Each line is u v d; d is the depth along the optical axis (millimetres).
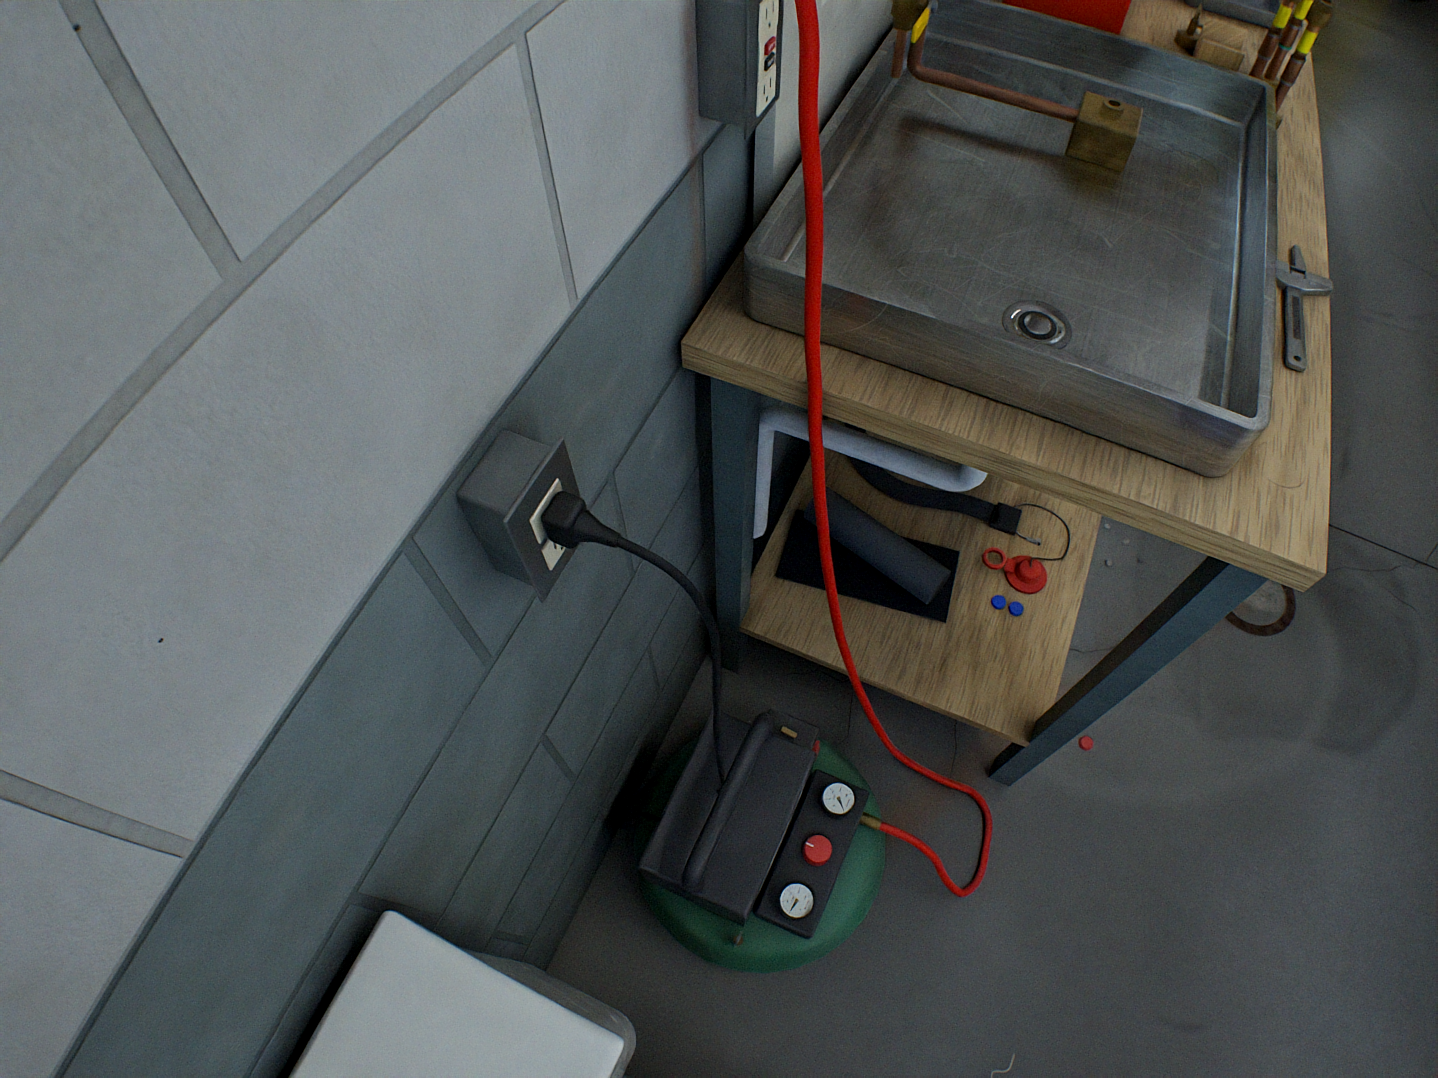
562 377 581
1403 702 1404
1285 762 1362
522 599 657
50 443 244
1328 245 2084
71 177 217
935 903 1276
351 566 430
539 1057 517
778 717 1180
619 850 1335
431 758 606
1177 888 1264
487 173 413
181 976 396
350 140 318
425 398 439
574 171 490
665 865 982
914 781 1380
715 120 621
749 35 542
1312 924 1214
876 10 875
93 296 240
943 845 1323
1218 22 986
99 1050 346
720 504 1009
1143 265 782
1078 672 1470
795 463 1647
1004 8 946
